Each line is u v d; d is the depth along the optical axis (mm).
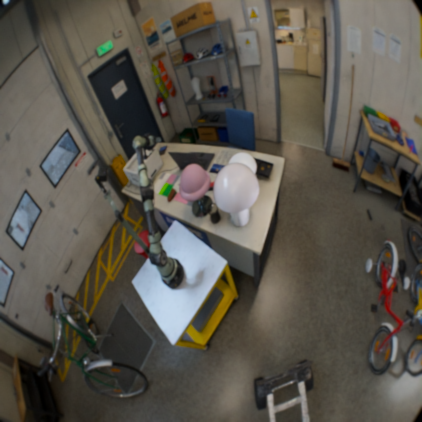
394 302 793
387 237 1167
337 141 1913
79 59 1561
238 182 882
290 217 1873
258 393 873
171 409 1119
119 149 2743
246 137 1912
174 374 1330
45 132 1411
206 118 2876
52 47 1064
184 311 931
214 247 1459
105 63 1989
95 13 1410
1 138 737
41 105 1231
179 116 3511
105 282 2207
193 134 3298
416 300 515
